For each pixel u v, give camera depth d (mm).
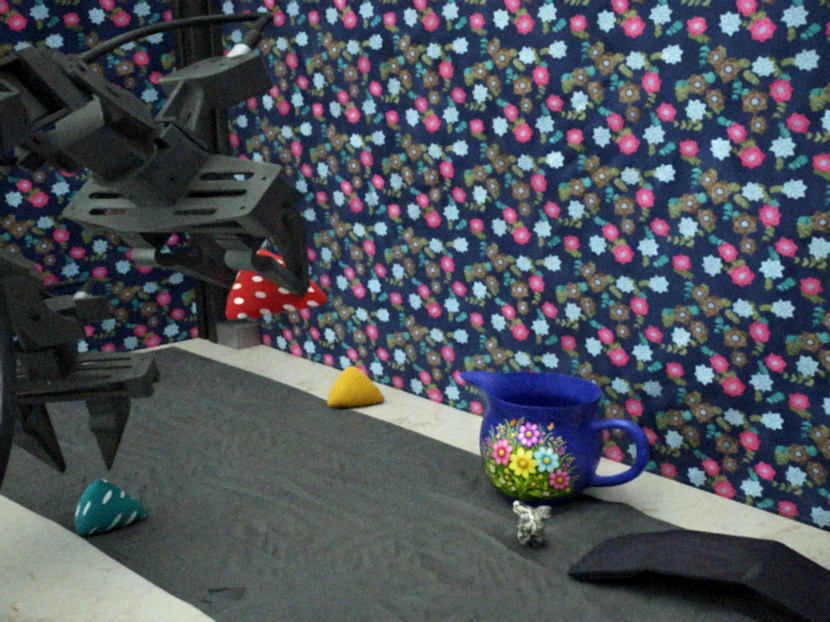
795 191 985
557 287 1199
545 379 1133
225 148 1536
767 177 1001
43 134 705
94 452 1242
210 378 1467
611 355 1171
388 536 1046
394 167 1327
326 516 1087
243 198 686
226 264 729
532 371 1254
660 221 1089
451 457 1217
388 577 975
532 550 1017
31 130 577
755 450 1078
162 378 1469
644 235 1106
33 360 979
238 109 1507
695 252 1071
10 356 468
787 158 983
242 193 717
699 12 1007
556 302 1205
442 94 1246
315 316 1501
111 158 689
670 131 1057
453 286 1307
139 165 694
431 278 1329
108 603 941
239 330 1573
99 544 1039
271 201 685
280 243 757
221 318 1601
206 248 800
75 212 761
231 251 725
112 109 697
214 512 1098
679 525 1062
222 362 1528
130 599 947
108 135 677
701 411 1110
